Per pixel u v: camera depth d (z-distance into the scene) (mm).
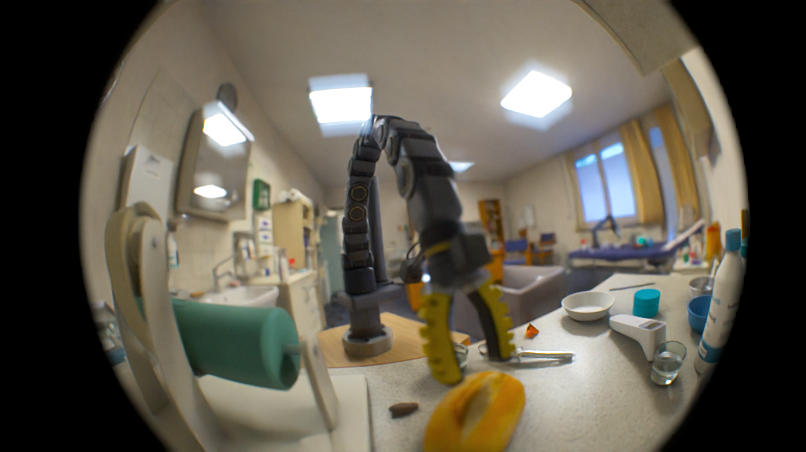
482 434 86
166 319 59
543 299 1118
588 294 328
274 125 1945
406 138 216
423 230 176
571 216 3655
